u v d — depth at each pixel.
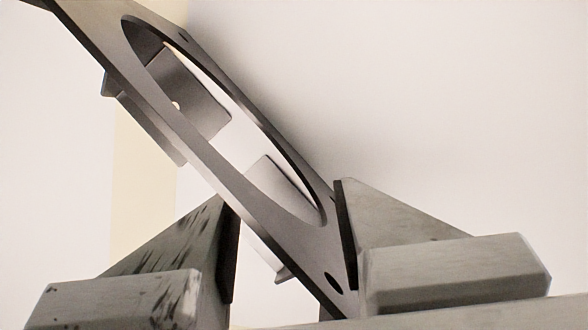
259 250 0.232
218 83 0.192
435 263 0.069
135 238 0.243
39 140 0.243
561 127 0.210
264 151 0.229
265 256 0.232
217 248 0.093
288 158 0.192
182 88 0.227
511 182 0.216
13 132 0.244
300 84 0.222
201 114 0.227
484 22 0.209
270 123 0.223
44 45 0.236
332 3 0.216
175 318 0.067
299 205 0.228
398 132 0.220
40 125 0.242
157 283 0.073
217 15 0.223
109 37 0.103
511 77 0.210
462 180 0.219
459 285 0.065
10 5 0.235
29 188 0.248
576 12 0.203
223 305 0.093
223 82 0.197
